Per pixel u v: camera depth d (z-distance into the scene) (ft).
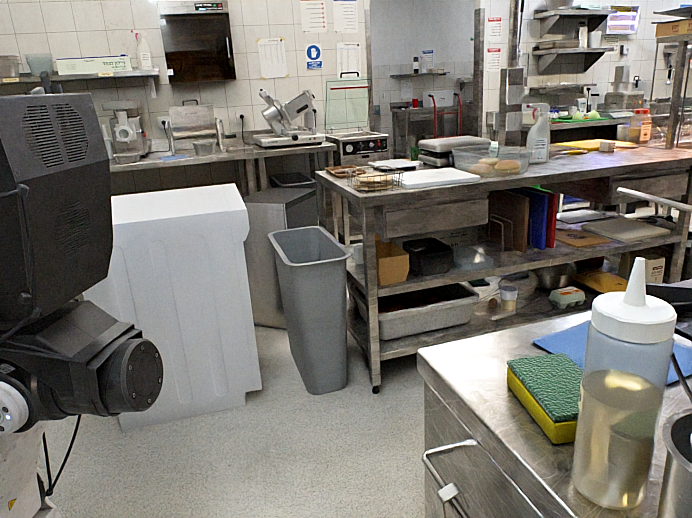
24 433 2.819
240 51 12.885
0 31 11.226
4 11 11.139
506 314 7.840
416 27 26.842
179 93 12.744
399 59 27.078
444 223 6.658
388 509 5.280
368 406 7.015
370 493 5.505
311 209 9.509
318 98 13.834
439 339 7.376
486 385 2.244
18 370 2.477
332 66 13.693
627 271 8.877
